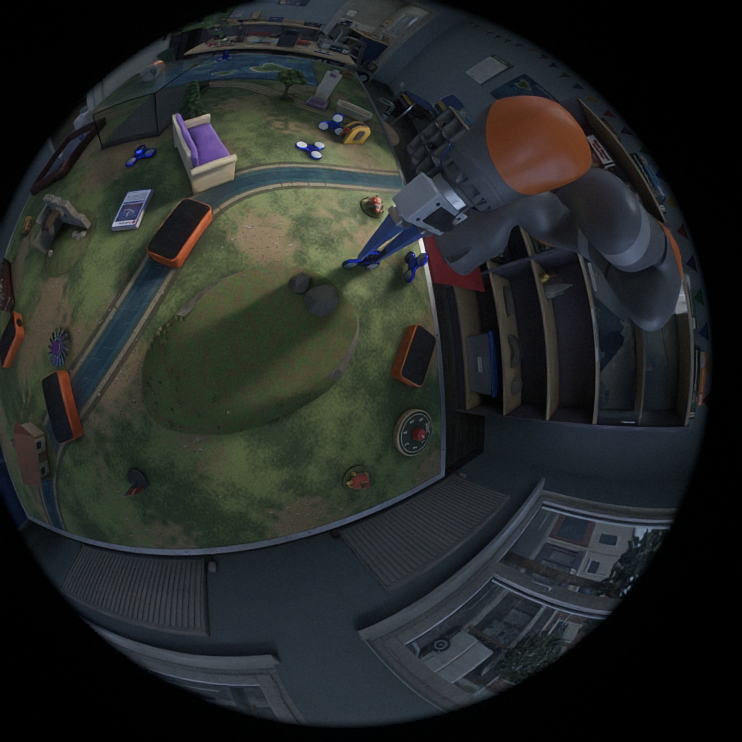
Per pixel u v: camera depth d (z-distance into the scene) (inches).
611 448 27.85
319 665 9.61
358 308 16.02
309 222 14.63
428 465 18.59
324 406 14.64
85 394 7.60
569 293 40.97
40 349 5.21
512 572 20.99
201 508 10.62
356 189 16.56
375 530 43.25
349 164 16.45
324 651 12.76
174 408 9.67
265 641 13.51
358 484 14.40
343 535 42.83
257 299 11.42
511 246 55.66
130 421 9.19
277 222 13.62
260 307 11.49
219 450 11.62
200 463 11.01
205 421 10.63
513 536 31.16
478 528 35.58
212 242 11.75
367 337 16.23
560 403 46.50
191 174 8.74
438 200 8.32
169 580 20.12
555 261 39.69
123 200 7.93
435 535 37.42
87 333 7.82
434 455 18.93
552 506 34.32
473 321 70.63
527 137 3.52
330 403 14.83
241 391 10.91
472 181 6.75
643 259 3.06
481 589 21.14
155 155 8.71
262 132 12.78
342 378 15.27
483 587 21.42
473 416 76.96
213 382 10.30
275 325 11.82
